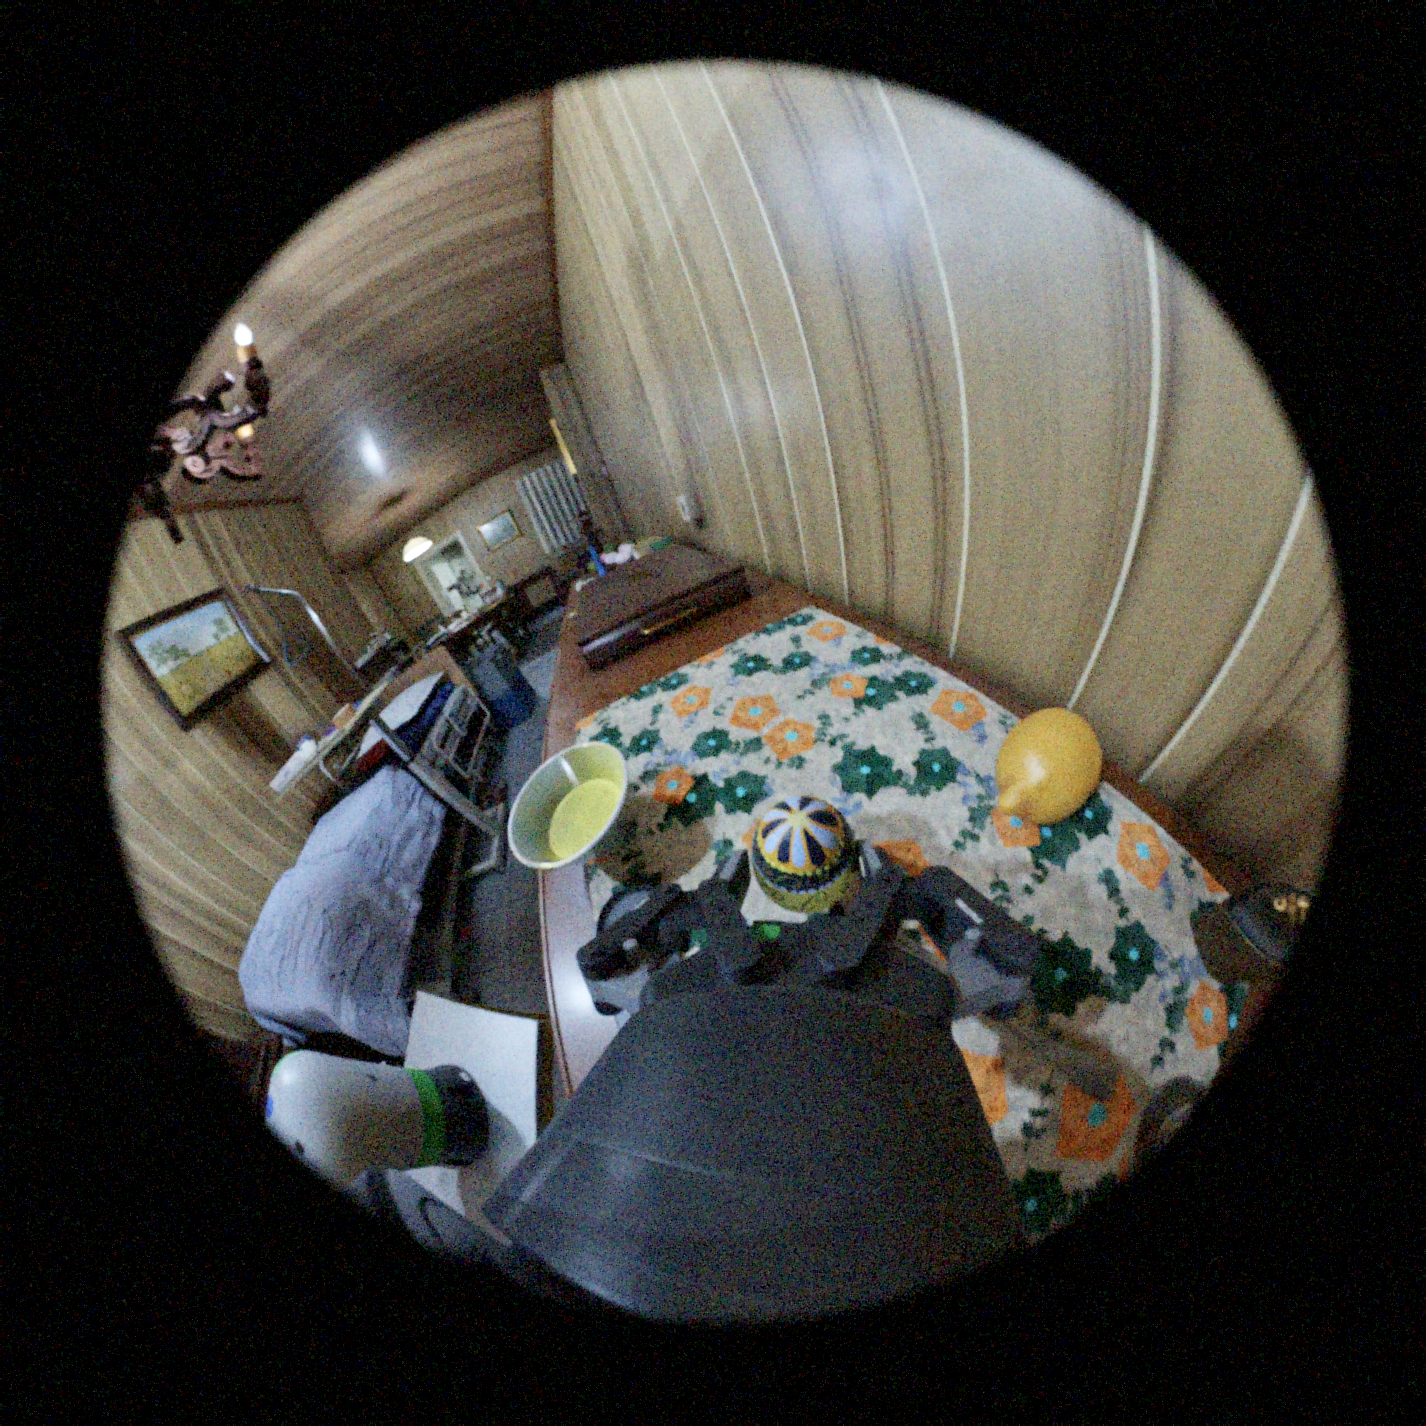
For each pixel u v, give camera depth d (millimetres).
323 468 886
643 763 321
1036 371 93
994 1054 70
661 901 110
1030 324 72
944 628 319
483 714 2149
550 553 4915
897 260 100
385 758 1142
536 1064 204
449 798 1117
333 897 435
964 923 64
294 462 609
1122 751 148
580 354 1144
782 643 421
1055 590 174
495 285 593
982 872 150
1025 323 74
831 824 133
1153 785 119
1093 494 109
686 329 388
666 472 955
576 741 384
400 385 843
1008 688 262
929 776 218
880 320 159
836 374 245
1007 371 111
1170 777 103
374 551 3124
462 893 1178
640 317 473
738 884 134
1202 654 69
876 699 297
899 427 230
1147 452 60
